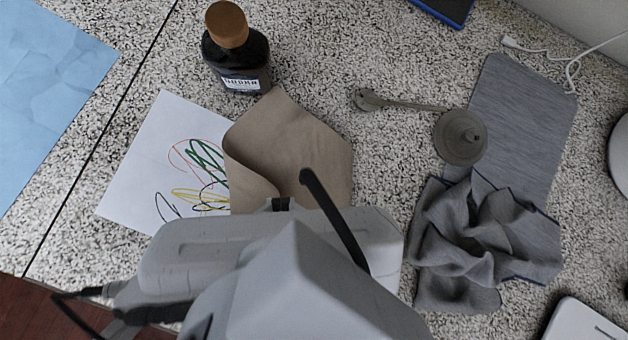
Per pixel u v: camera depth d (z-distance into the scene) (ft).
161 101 1.042
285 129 1.054
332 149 1.027
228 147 1.060
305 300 0.266
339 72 1.156
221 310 0.347
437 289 1.109
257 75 0.859
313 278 0.273
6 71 0.971
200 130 1.057
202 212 1.040
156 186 1.022
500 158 1.230
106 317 3.614
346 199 1.071
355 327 0.286
